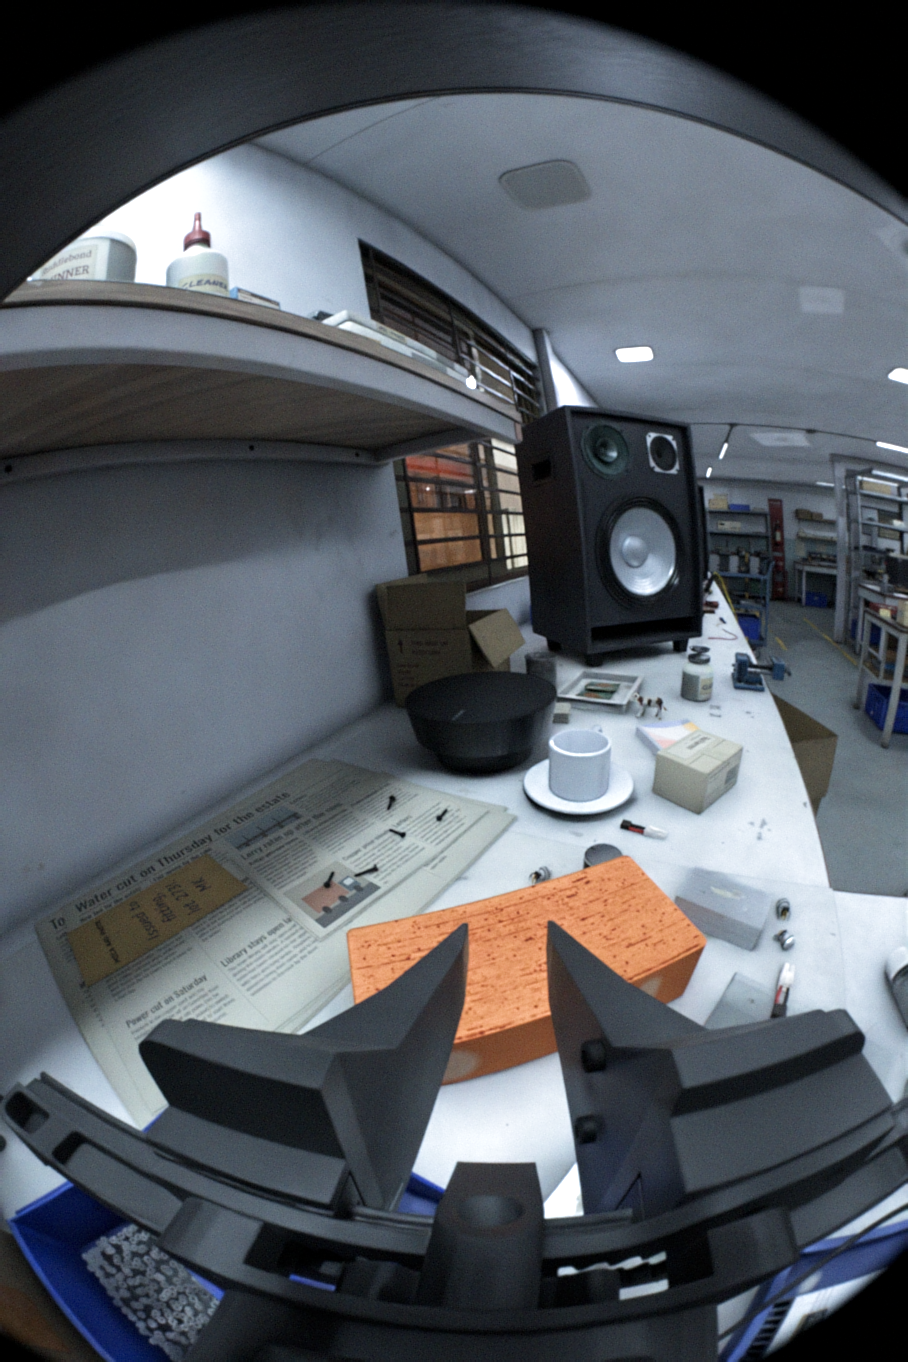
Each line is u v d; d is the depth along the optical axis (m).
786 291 0.710
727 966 0.280
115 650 0.529
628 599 1.009
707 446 3.968
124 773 0.558
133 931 0.414
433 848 0.509
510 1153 0.192
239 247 0.486
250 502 0.670
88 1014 0.302
